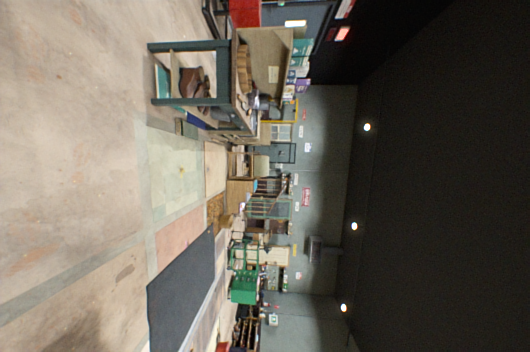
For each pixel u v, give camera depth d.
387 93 3.838
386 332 3.569
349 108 5.308
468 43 2.234
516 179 1.751
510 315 1.747
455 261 2.308
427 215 2.757
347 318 5.298
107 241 0.893
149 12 1.127
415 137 3.046
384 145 3.886
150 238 1.225
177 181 1.559
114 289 0.943
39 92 0.607
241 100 1.153
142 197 1.133
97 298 0.848
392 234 3.528
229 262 3.857
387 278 3.618
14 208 0.556
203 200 2.196
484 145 2.036
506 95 1.848
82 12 0.732
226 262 3.570
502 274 1.827
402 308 3.180
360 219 4.793
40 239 0.625
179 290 1.652
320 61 4.054
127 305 1.036
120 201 0.965
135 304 1.101
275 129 5.632
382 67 4.042
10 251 0.550
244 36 1.060
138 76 1.059
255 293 3.646
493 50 1.969
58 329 0.686
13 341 0.559
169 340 1.502
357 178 5.044
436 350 2.502
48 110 0.634
